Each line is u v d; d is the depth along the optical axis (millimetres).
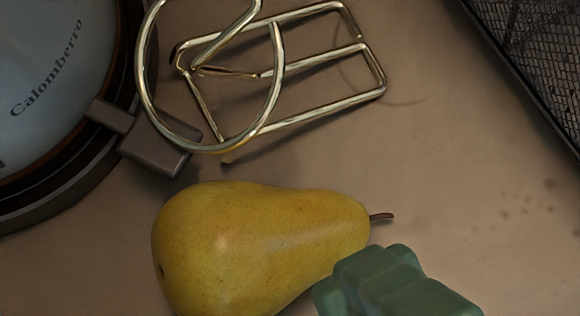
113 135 486
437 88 533
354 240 481
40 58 417
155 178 506
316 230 466
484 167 526
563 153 532
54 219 497
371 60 527
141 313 491
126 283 494
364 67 531
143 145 469
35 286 489
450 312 278
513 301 512
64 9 422
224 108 518
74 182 480
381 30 536
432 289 297
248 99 520
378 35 536
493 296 512
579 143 515
